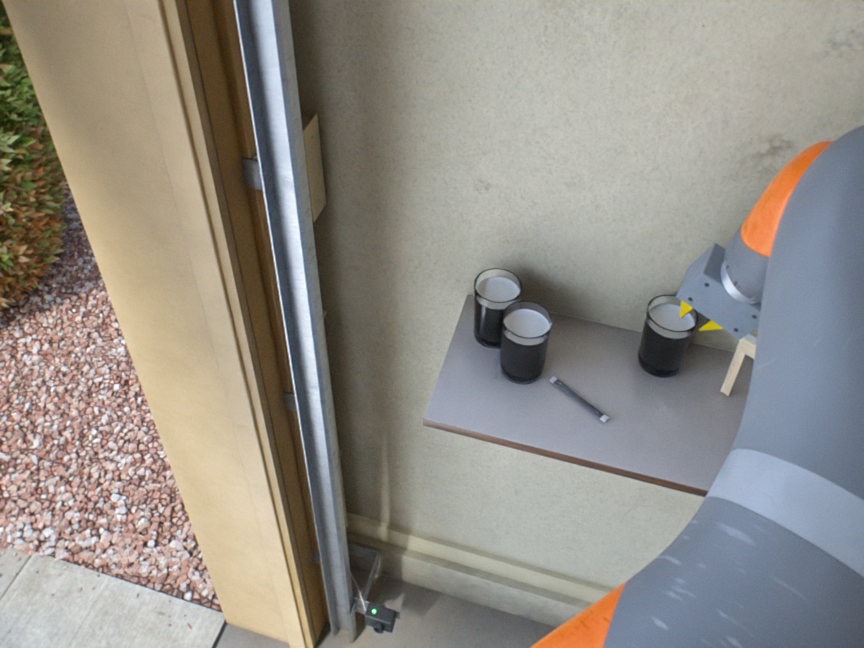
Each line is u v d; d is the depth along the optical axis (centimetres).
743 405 114.0
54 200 271.4
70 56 89.9
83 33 87.2
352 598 173.6
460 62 104.7
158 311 116.1
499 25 99.8
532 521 168.4
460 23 101.2
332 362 154.1
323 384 123.1
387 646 183.7
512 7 97.8
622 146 105.5
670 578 42.1
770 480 41.6
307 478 149.2
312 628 178.9
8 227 247.5
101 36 86.7
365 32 106.1
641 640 40.3
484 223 120.8
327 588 170.2
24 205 251.6
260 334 118.1
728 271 94.6
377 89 111.3
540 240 119.7
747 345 108.4
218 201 97.4
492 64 103.5
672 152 103.9
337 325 146.5
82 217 107.5
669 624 40.1
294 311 117.3
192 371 123.5
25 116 240.4
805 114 95.4
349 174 122.6
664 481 104.5
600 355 121.1
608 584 175.2
